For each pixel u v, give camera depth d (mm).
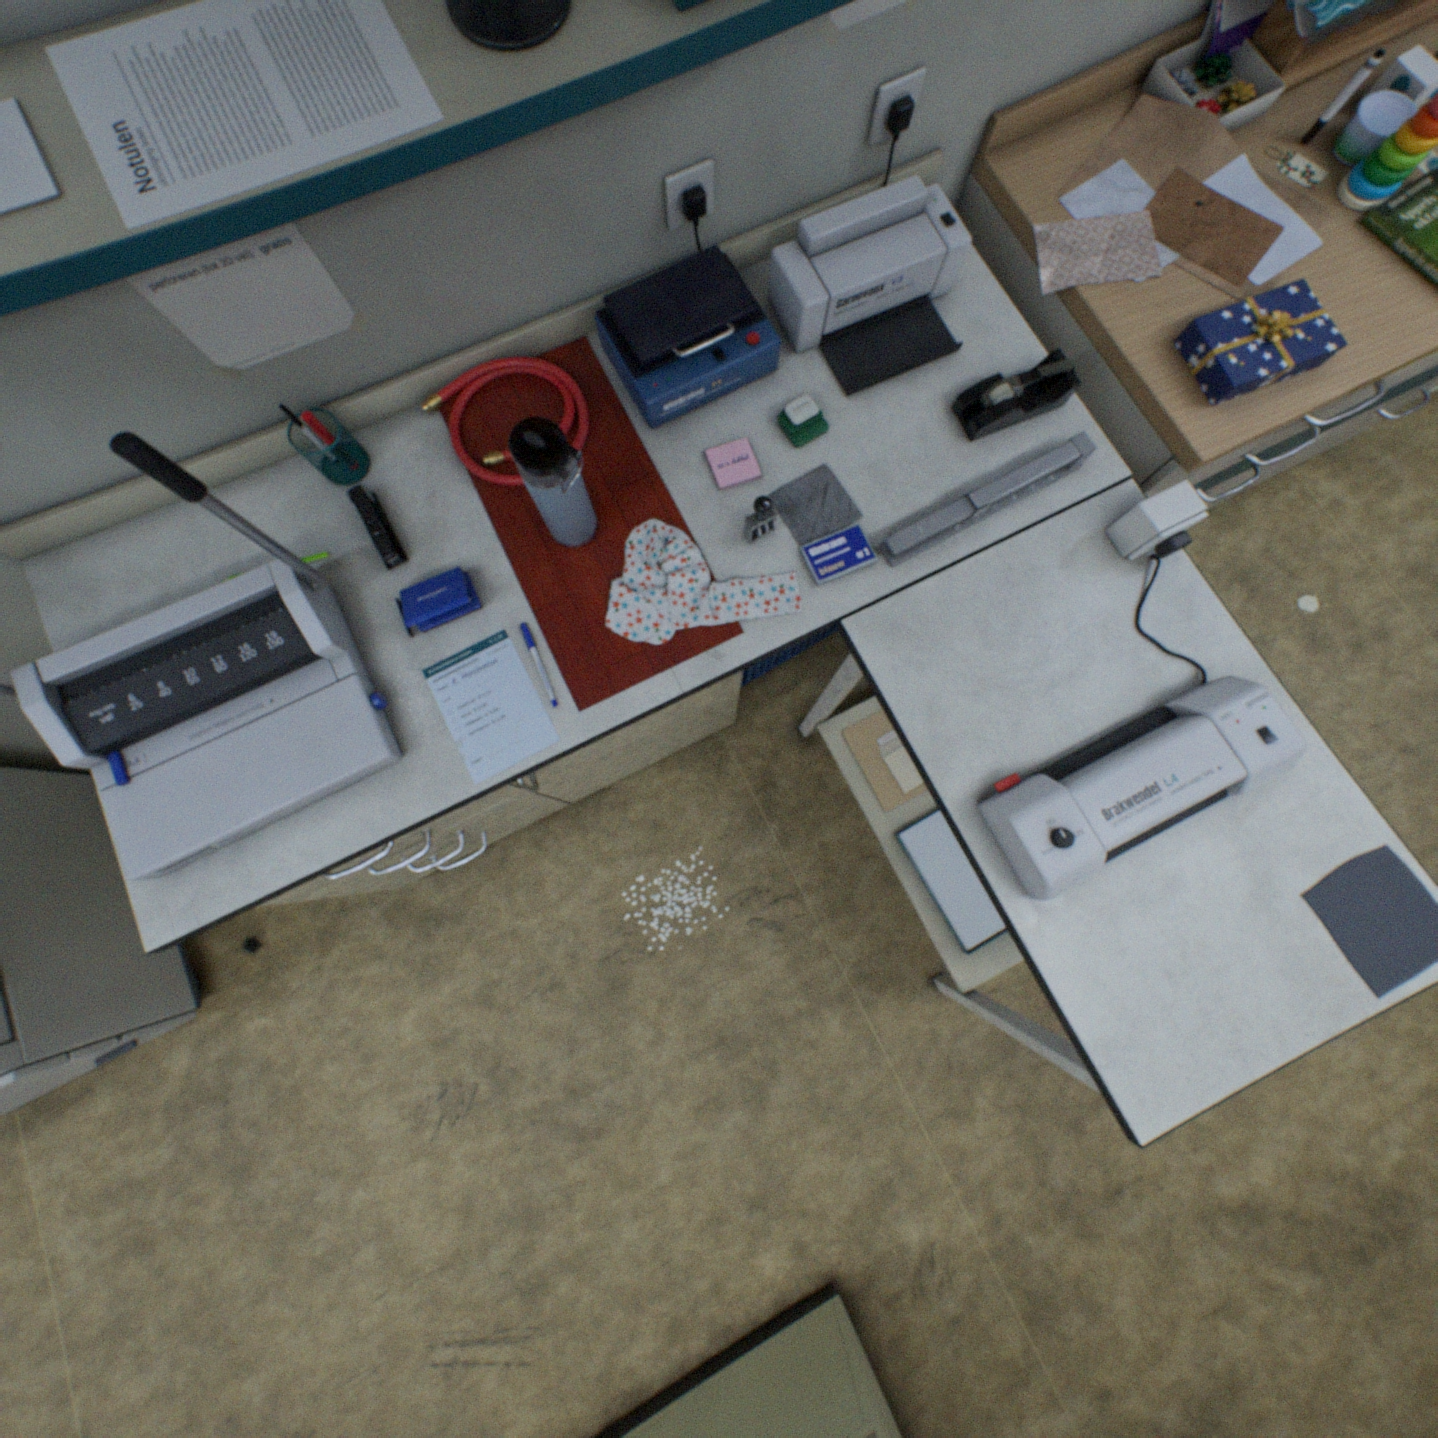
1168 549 1068
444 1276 1650
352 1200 1685
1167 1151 1715
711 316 1101
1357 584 2058
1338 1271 1666
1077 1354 1622
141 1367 1618
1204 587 1116
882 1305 1639
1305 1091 1748
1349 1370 1624
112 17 662
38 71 647
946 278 1197
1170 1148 1716
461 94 649
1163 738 976
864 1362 1488
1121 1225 1679
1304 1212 1690
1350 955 988
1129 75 1294
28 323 848
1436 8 1335
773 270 1155
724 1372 1540
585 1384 1604
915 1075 1749
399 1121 1723
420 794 1036
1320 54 1314
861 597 1111
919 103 1143
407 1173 1697
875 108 1104
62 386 926
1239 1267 1664
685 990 1794
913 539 1079
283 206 630
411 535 1133
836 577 1106
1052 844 932
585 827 1889
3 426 942
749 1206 1682
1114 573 1121
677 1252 1660
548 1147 1710
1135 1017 968
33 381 907
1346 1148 1722
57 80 645
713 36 670
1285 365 1129
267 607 1000
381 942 1819
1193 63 1327
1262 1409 1606
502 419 1181
